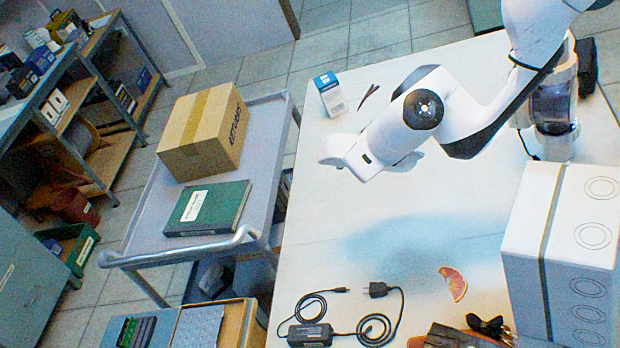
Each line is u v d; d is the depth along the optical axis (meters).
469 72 1.488
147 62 3.927
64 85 3.096
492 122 0.869
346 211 1.284
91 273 2.691
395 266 1.118
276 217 1.776
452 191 1.205
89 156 3.301
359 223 1.241
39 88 2.603
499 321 0.914
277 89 3.293
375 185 1.310
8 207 3.091
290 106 1.630
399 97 0.853
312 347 1.055
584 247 0.721
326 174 1.407
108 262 1.278
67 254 2.816
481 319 0.966
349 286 1.126
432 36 3.067
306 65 3.369
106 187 2.963
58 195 2.918
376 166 0.943
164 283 2.441
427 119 0.826
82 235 2.744
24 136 2.830
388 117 0.859
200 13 3.597
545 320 0.847
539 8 0.741
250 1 3.497
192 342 1.088
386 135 0.877
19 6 3.464
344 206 1.299
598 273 0.702
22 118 2.469
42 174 3.322
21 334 2.255
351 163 0.942
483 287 1.010
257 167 1.474
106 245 2.810
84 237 2.754
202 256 1.308
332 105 1.548
